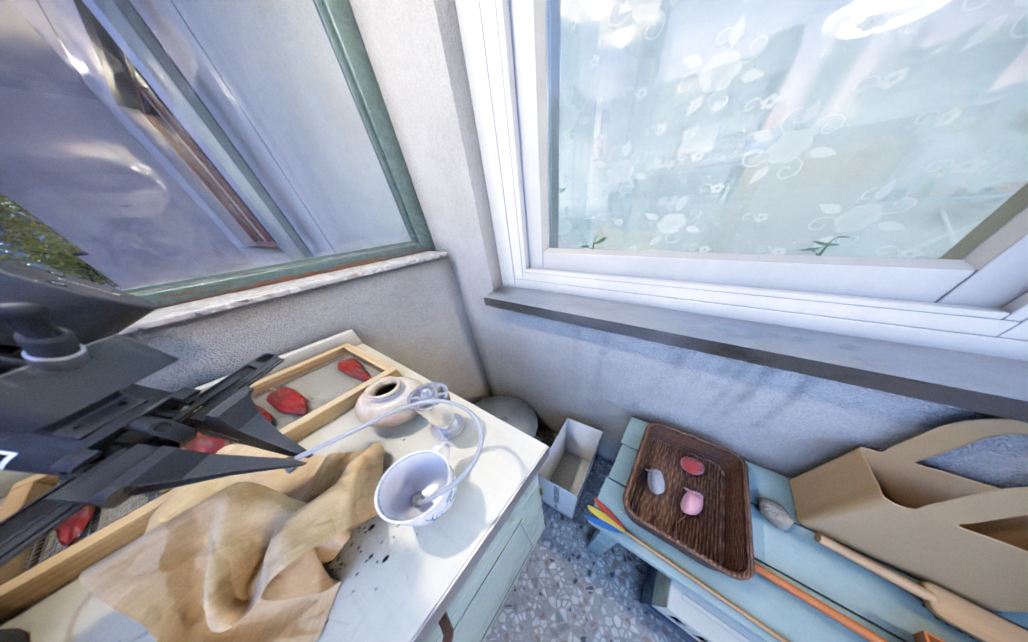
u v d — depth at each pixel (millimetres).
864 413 343
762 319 378
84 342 135
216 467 145
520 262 593
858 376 288
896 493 371
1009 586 279
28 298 115
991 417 276
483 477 247
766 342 342
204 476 143
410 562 191
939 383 255
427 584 179
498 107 407
